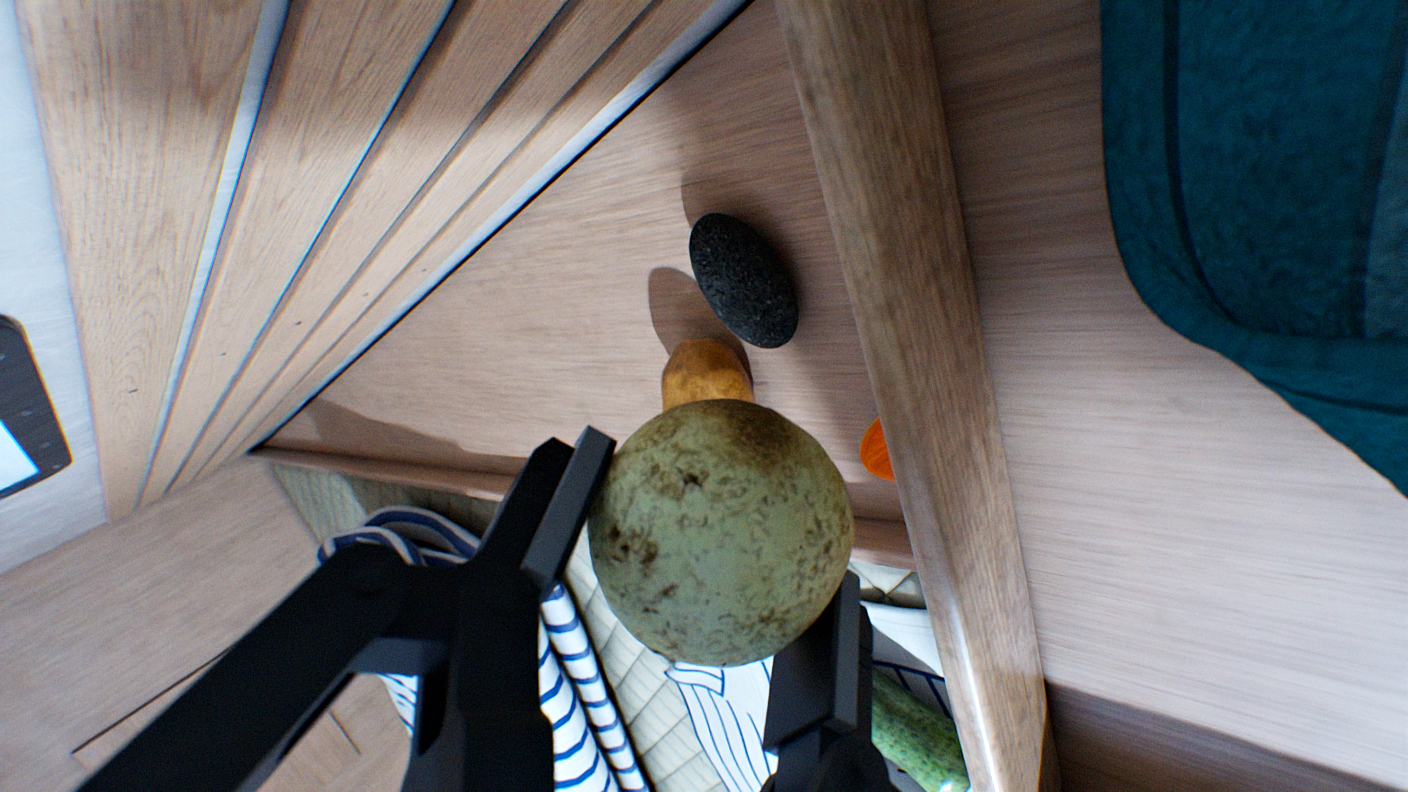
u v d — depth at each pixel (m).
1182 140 0.128
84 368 0.398
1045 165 0.153
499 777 0.091
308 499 1.719
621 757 1.056
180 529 1.707
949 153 0.161
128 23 0.159
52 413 0.451
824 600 0.141
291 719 0.087
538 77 0.323
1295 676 0.176
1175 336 0.154
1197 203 0.131
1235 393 0.152
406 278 0.627
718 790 1.001
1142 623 0.195
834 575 0.139
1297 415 0.147
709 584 0.130
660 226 0.533
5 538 0.981
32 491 0.727
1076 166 0.150
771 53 0.408
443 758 0.097
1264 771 0.195
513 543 0.123
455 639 0.105
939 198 0.158
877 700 0.558
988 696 0.193
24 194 0.217
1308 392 0.119
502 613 0.109
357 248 0.441
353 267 0.483
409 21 0.218
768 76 0.417
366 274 0.526
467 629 0.105
